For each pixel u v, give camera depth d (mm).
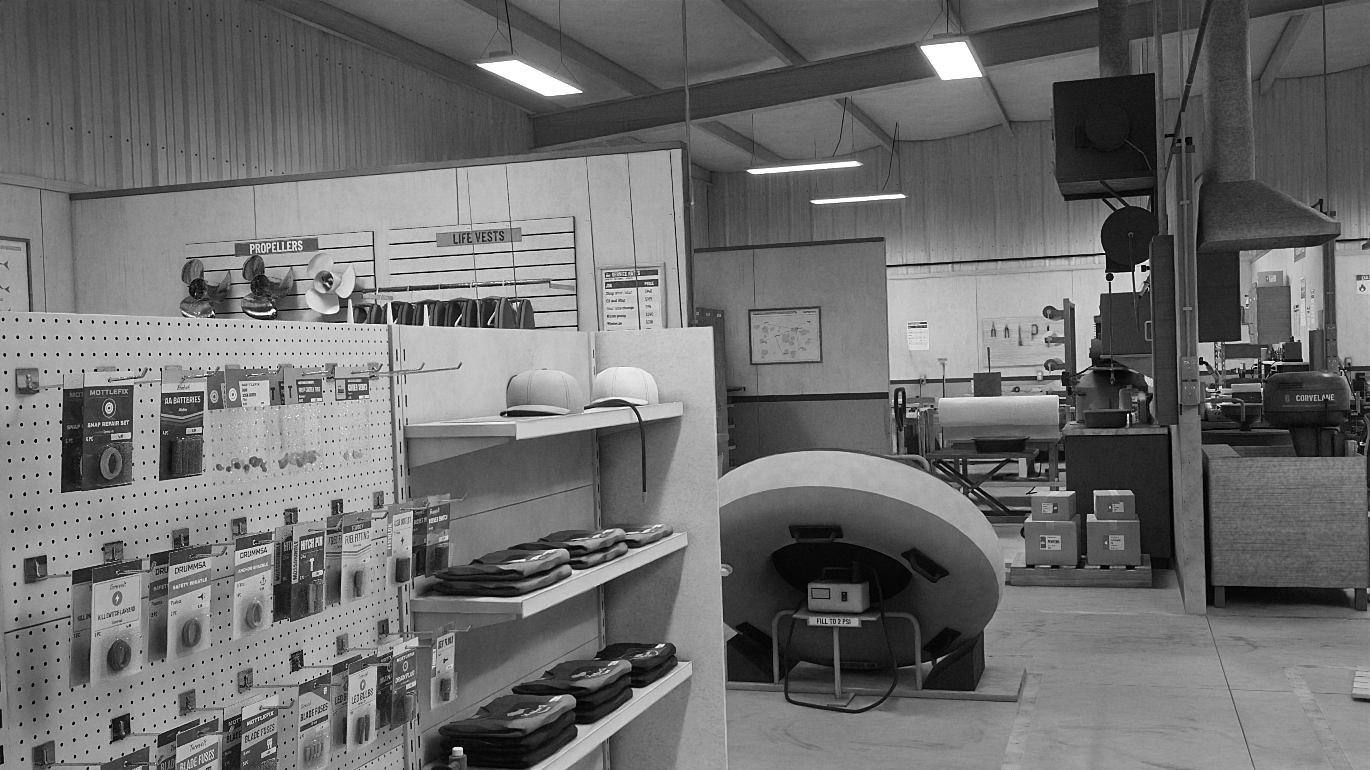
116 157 7776
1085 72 14798
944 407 12270
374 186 6837
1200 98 16898
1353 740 4766
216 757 2127
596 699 3327
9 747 1917
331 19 9838
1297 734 4860
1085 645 6441
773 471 5212
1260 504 7166
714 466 3957
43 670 1980
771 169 13813
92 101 7608
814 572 5812
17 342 1949
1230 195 7360
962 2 11588
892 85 12149
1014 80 14891
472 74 11968
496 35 10802
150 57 8059
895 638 5692
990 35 11907
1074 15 11683
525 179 6581
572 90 9564
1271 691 5474
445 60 11493
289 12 9236
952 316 17904
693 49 11897
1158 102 7360
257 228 7056
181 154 8321
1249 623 6827
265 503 2497
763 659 5910
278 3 9221
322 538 2417
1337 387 7375
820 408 11920
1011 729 5043
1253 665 5928
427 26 10346
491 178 6637
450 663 2867
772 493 5182
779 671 5899
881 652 5756
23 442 1955
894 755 4762
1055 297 17494
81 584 1907
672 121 12832
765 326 12049
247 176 8935
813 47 12473
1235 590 7762
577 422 3200
